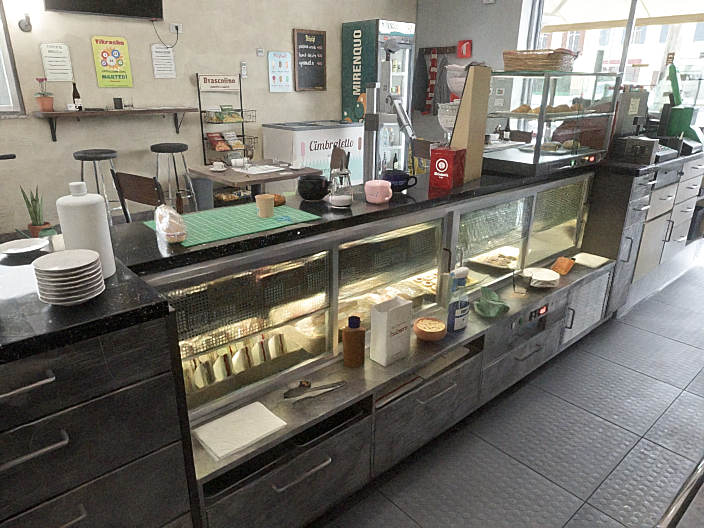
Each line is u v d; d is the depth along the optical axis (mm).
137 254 1226
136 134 4749
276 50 5479
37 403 885
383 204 1737
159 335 1006
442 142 5057
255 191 3494
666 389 2299
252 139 5577
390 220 1672
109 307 940
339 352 1696
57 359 888
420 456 1879
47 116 3973
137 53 4567
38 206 4217
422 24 6665
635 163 2647
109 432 991
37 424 895
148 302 963
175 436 1096
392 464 1821
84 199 1011
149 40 4604
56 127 4302
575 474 1797
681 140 2852
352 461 1559
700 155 3050
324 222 1515
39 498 933
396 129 6345
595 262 2579
